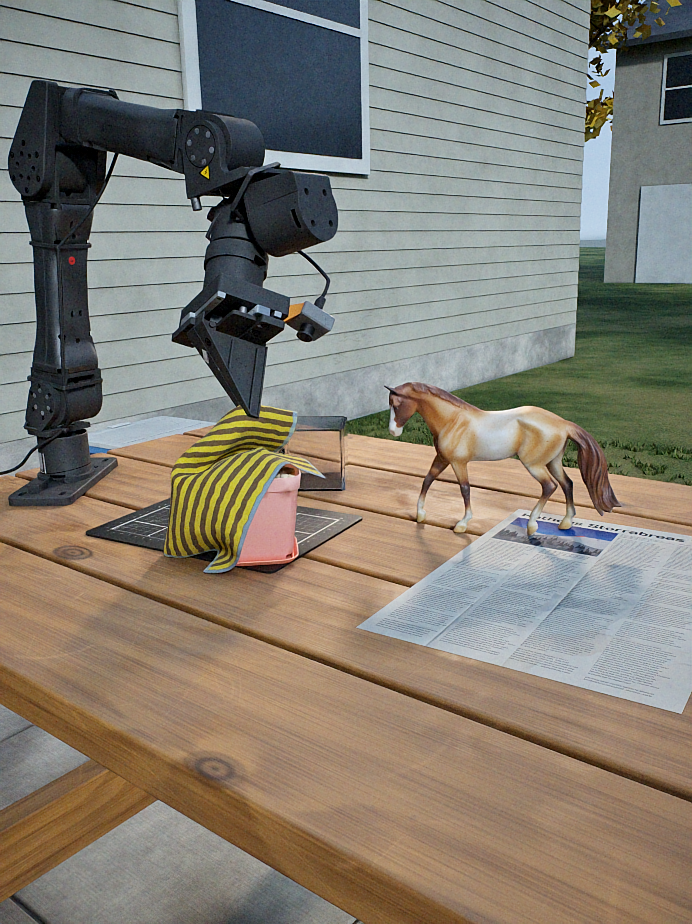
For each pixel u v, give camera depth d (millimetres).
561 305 7142
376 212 4934
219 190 782
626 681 547
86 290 971
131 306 3651
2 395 3239
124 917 1307
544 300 6861
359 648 602
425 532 840
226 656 594
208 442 760
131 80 3486
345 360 4901
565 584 704
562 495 950
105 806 1032
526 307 6635
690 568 731
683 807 425
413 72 5012
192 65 3682
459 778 452
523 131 6180
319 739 492
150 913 1314
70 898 1348
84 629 642
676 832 407
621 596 677
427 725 503
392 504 933
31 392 985
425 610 661
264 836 437
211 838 1480
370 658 587
